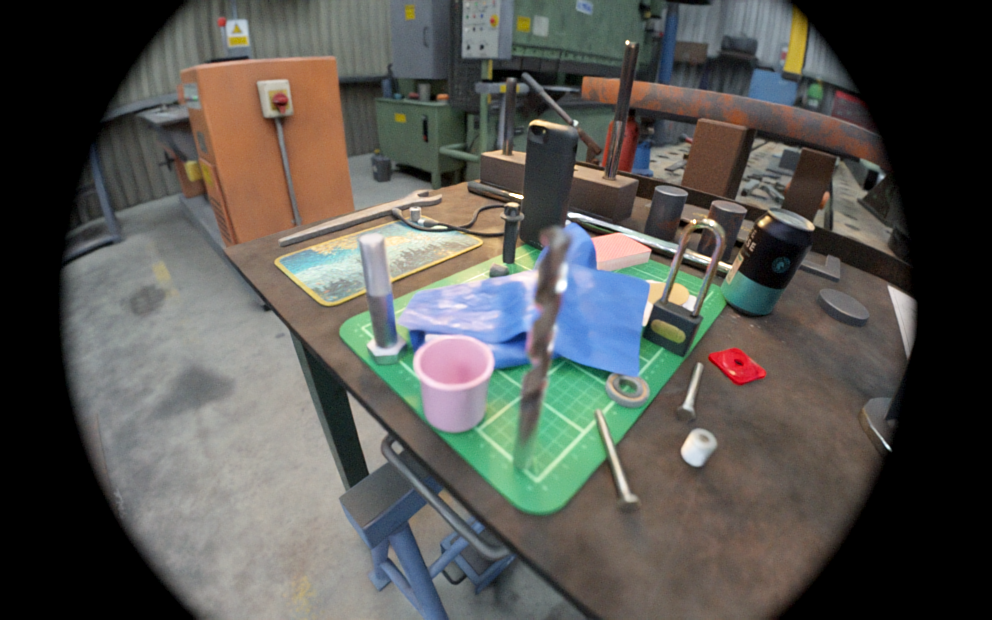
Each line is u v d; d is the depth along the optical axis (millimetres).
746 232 535
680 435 247
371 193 3385
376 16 4095
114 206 2979
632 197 581
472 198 656
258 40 3321
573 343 292
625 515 200
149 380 1350
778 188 1026
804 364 310
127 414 1197
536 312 287
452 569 892
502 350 283
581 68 3831
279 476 1074
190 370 1417
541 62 3356
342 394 644
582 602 163
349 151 4590
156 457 1072
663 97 709
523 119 3407
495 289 324
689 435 247
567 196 421
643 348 319
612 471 223
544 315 156
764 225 332
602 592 166
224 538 898
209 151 1371
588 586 169
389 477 474
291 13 3418
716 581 167
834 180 1338
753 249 345
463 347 253
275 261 429
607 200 551
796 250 317
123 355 1454
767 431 248
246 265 424
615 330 305
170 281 1990
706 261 445
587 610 162
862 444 233
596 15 3597
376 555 670
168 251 2313
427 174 4000
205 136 1340
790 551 176
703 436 224
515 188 661
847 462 221
